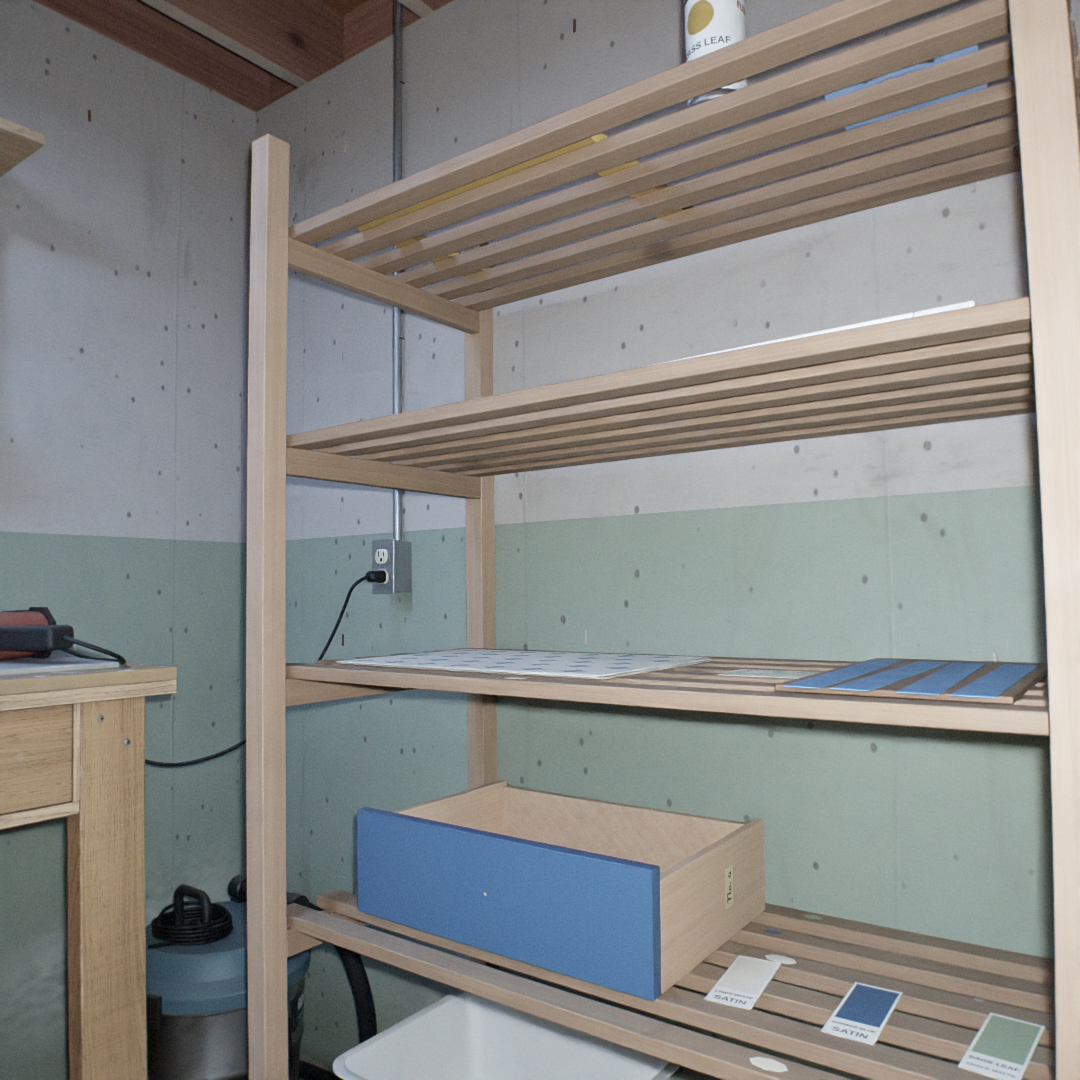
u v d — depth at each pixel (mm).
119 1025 1095
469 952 1052
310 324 1876
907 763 1111
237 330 1973
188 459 1859
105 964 1085
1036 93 610
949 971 942
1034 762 1023
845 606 1167
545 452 1289
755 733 1237
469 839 1045
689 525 1312
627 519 1378
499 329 1552
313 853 1808
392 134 1743
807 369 825
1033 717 635
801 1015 878
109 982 1088
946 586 1091
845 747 1160
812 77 831
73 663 1119
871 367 791
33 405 1598
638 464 1370
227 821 1897
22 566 1571
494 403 961
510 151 969
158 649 1784
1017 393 913
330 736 1787
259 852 1121
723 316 1290
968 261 1087
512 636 1509
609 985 920
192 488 1864
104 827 1094
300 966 1518
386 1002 1664
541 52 1518
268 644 1138
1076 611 586
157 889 1756
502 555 1529
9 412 1563
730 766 1258
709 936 1003
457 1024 1358
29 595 1579
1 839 1518
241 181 1995
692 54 913
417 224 1160
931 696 712
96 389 1698
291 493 1893
